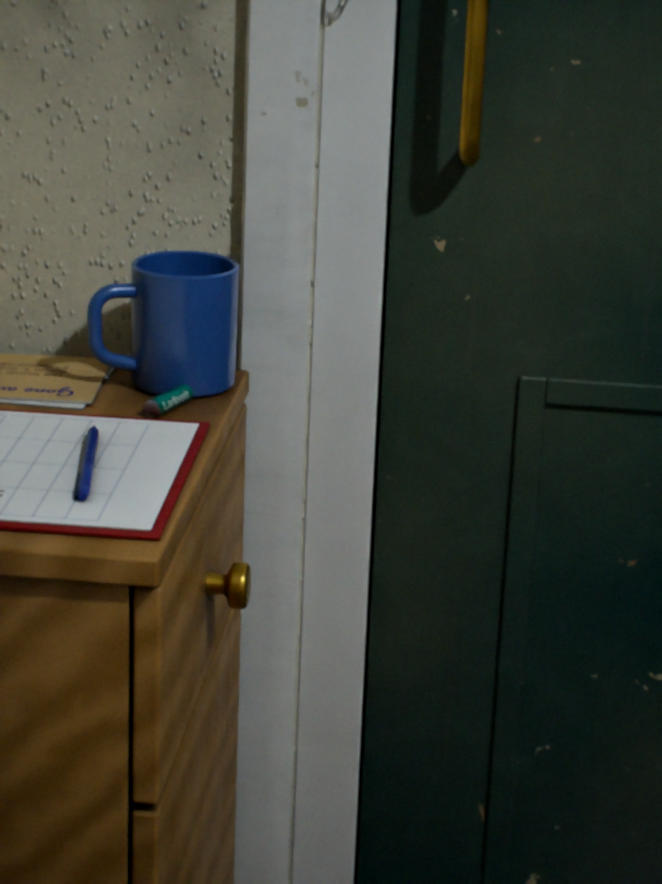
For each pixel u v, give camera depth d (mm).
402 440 1684
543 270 1625
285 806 1789
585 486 1680
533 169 1600
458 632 1734
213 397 1569
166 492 1362
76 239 1651
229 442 1552
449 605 1727
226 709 1645
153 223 1640
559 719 1750
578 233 1613
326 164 1611
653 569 1698
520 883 1805
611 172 1595
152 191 1632
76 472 1391
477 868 1805
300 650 1749
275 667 1742
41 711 1316
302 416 1672
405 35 1577
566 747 1758
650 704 1737
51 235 1652
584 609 1715
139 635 1293
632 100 1575
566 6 1558
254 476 1686
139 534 1294
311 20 1566
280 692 1751
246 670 1743
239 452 1613
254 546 1706
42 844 1348
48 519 1309
